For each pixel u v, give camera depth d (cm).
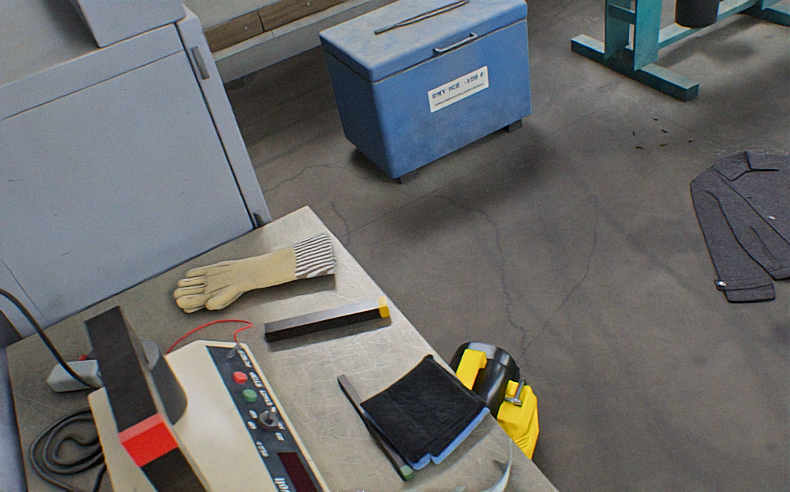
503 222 289.2
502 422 190.2
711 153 299.4
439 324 252.8
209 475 99.0
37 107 136.0
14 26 156.0
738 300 236.1
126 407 84.5
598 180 299.0
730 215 266.8
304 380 128.7
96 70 137.9
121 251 160.0
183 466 87.3
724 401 209.5
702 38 374.3
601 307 245.5
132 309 152.2
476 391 192.9
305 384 128.0
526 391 195.8
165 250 165.5
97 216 153.0
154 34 139.8
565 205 290.5
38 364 144.4
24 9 164.2
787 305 232.1
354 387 125.5
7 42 148.8
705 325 231.8
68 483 120.6
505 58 309.7
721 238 259.2
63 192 146.8
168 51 142.8
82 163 145.7
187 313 148.1
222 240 171.8
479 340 243.9
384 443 113.9
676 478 194.2
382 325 135.7
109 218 154.6
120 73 140.4
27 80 132.7
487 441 112.5
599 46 372.9
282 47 442.7
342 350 132.6
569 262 265.0
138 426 81.9
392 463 112.5
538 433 212.4
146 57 141.2
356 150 350.6
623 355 228.5
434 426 112.6
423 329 252.4
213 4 408.7
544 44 400.6
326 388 126.4
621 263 259.9
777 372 213.8
